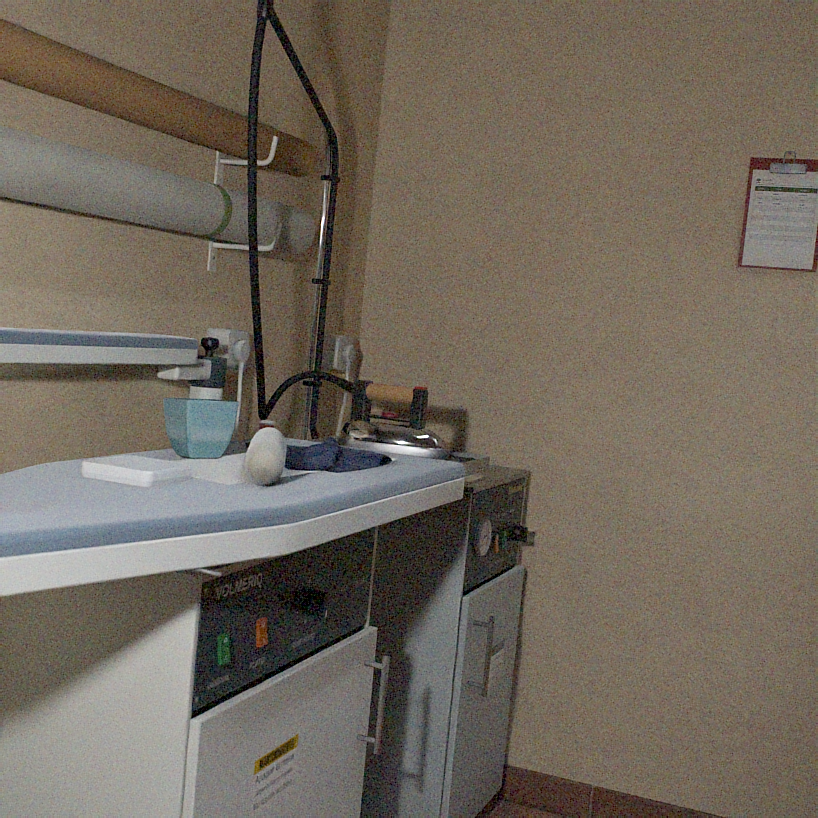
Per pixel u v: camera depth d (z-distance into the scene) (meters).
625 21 2.589
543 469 2.698
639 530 2.619
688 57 2.540
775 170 2.465
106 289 1.904
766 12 2.476
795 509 2.490
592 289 2.639
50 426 1.813
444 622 2.311
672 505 2.589
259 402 2.103
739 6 2.496
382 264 2.833
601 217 2.626
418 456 2.142
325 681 1.758
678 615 2.593
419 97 2.781
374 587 2.367
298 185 2.477
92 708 1.476
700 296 2.549
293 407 2.577
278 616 1.624
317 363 2.444
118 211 1.756
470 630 2.323
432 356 2.793
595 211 2.630
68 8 1.739
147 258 2.000
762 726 2.532
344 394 2.682
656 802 2.619
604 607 2.656
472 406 2.759
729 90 2.510
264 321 2.409
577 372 2.660
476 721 2.440
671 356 2.578
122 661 1.456
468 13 2.727
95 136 1.832
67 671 1.489
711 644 2.567
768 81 2.479
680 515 2.583
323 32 2.502
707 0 2.521
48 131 1.729
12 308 1.702
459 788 2.381
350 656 1.837
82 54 1.659
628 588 2.633
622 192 2.606
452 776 2.325
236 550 1.320
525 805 2.737
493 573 2.491
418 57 2.778
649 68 2.573
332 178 2.397
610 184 2.615
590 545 2.663
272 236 2.183
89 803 1.483
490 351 2.737
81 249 1.832
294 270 2.506
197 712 1.562
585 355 2.651
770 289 2.493
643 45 2.576
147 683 1.443
